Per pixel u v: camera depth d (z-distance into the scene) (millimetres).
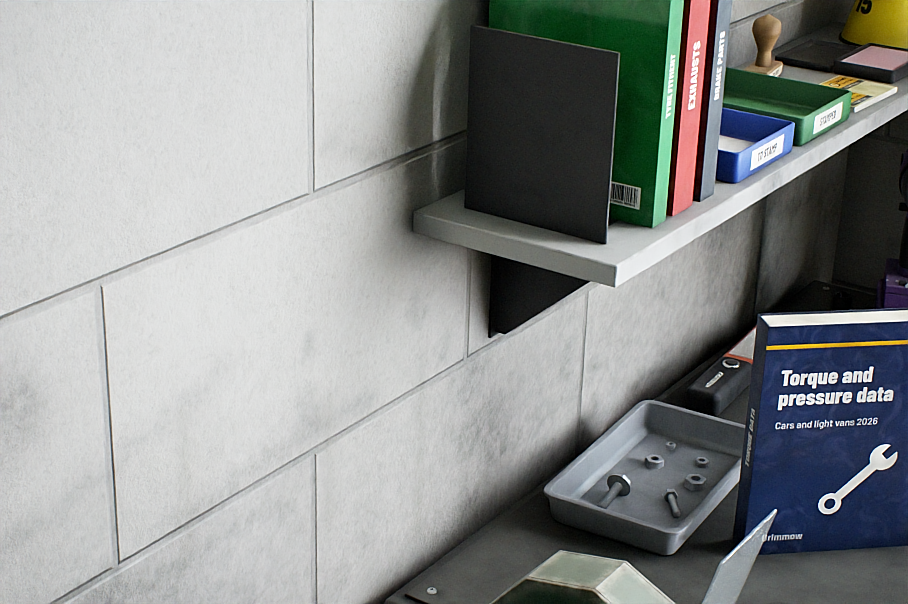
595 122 1280
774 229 2084
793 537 1535
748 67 1783
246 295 1214
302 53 1198
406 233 1374
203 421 1209
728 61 1836
